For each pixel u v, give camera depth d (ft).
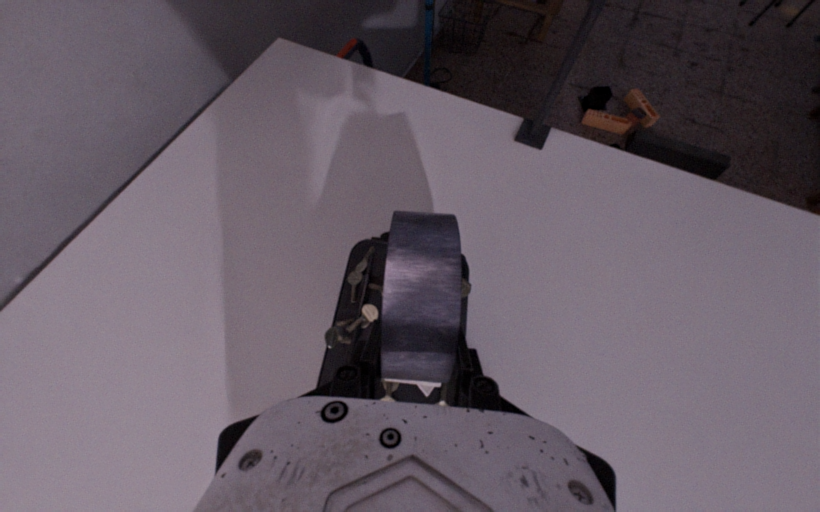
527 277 1.605
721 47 6.040
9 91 1.617
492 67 6.069
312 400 0.296
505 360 1.447
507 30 6.509
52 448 1.374
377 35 4.386
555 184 1.828
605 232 1.690
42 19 1.612
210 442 1.359
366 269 1.030
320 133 2.063
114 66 1.953
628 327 1.485
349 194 1.857
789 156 4.956
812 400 1.333
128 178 2.303
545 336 1.483
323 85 2.250
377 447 0.248
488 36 6.460
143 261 1.731
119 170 2.227
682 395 1.360
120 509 1.274
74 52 1.768
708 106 5.446
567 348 1.457
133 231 1.813
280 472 0.227
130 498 1.288
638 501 1.218
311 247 1.724
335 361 0.923
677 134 5.224
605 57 6.056
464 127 2.035
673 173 1.826
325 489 0.215
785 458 1.255
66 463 1.349
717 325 1.472
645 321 1.493
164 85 2.250
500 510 0.207
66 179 1.981
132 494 1.293
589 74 5.884
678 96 5.569
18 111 1.674
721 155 4.686
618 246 1.654
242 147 2.041
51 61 1.704
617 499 1.223
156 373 1.485
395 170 1.916
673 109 5.450
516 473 0.234
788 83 5.590
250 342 1.527
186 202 1.881
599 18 6.548
